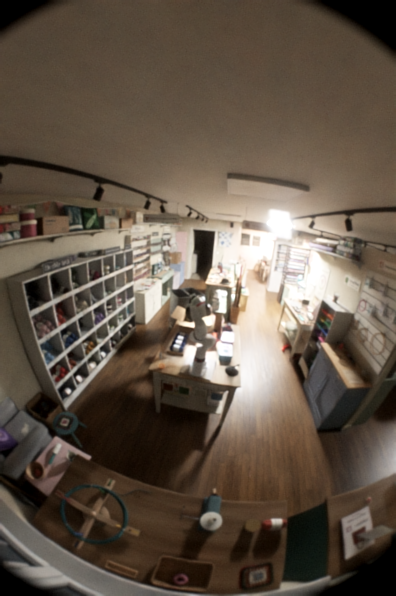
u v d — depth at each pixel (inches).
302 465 50.27
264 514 21.45
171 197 94.38
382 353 49.99
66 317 80.27
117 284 126.16
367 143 11.27
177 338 86.97
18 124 11.70
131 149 30.06
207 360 75.94
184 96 13.74
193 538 17.58
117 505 23.62
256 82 9.59
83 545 11.32
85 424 68.36
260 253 417.51
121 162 37.53
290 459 54.62
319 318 103.02
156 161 38.05
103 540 13.38
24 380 61.54
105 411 77.86
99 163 36.45
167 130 22.68
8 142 14.72
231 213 155.29
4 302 52.26
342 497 15.71
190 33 4.45
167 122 20.12
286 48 4.05
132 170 44.88
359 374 59.48
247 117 16.66
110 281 112.31
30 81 5.59
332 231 127.95
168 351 79.70
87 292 89.00
